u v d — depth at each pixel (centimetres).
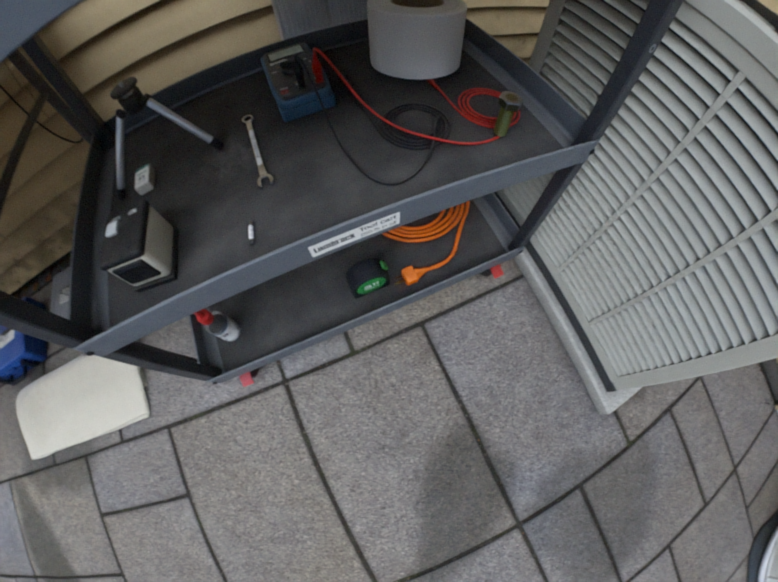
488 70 47.5
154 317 28.2
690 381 67.6
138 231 26.8
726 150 24.6
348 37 49.6
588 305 61.4
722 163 25.1
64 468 56.3
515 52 89.6
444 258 68.5
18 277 67.8
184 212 36.2
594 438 63.9
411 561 54.7
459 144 39.3
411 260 68.3
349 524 58.0
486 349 72.7
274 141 40.4
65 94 29.5
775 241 21.3
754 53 15.2
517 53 90.1
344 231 31.3
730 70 19.0
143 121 44.0
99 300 31.6
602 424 65.1
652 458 60.7
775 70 14.0
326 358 71.8
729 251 28.0
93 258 33.7
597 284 56.5
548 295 72.3
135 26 40.9
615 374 58.7
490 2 69.1
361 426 66.3
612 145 41.1
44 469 55.2
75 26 32.4
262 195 36.9
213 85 46.1
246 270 29.4
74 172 57.9
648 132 33.9
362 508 59.4
